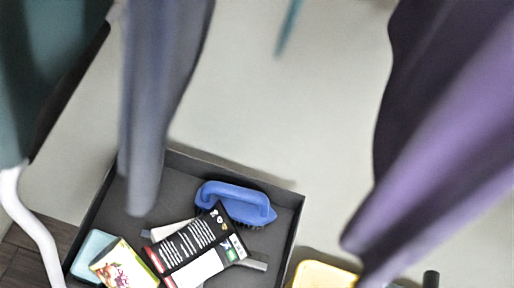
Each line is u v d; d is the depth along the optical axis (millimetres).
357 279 368
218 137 985
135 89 270
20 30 339
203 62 836
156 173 342
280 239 949
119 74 924
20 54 342
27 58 366
